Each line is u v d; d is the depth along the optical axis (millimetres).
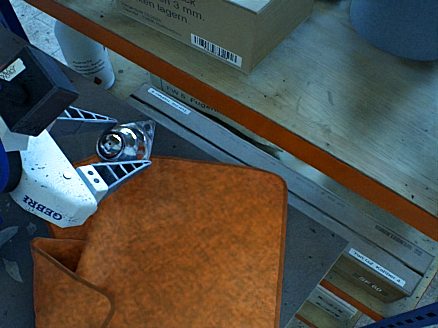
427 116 470
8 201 465
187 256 435
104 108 529
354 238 684
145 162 387
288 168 746
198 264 431
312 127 460
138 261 432
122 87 957
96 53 841
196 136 781
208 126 788
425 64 509
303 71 499
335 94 483
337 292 757
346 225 696
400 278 651
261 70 499
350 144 450
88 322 392
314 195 722
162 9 489
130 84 961
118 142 381
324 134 456
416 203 417
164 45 518
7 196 468
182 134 779
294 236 449
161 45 518
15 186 289
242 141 773
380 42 511
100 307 397
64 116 361
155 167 485
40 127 259
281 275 426
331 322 1063
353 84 491
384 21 484
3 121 253
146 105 815
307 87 487
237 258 435
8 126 246
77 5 555
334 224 696
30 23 1726
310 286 423
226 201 465
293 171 743
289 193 727
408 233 792
